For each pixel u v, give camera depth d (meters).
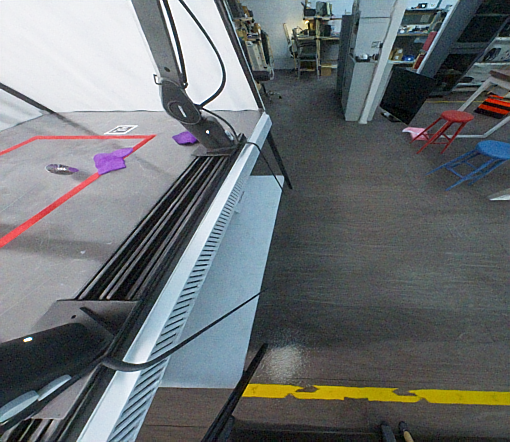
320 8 2.855
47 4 0.365
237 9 2.667
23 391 0.122
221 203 0.323
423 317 0.757
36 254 0.255
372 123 2.087
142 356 0.179
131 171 0.389
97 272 0.219
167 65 0.240
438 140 1.792
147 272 0.218
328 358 0.671
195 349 0.546
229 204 0.341
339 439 0.543
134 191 0.344
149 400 0.181
